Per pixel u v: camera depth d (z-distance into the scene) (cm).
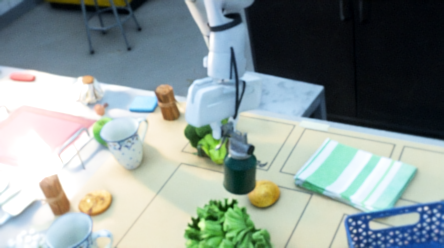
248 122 151.9
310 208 122.4
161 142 151.6
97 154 152.6
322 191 123.8
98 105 166.7
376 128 273.8
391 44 235.6
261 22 261.6
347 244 105.3
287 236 117.1
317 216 120.1
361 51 244.9
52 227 115.5
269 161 137.4
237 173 113.6
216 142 138.3
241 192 116.8
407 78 242.0
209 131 136.5
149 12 442.2
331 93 267.5
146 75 362.1
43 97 183.3
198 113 105.4
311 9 244.0
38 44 431.0
